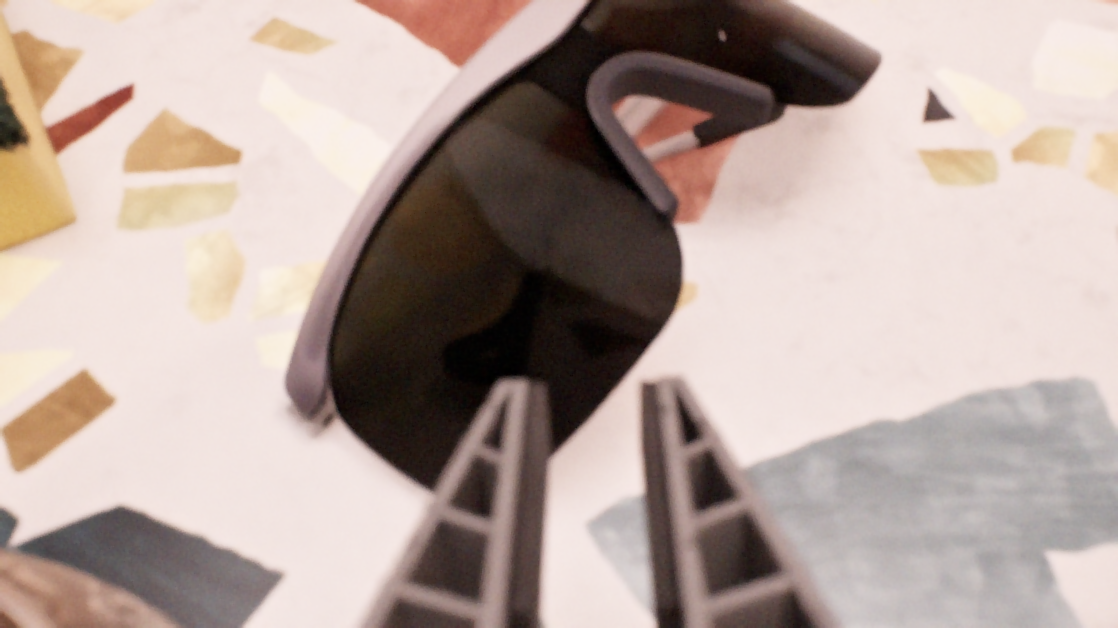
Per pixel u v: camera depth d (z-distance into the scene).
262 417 0.168
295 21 0.217
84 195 0.192
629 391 0.171
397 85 0.207
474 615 0.073
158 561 0.155
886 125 0.203
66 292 0.180
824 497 0.161
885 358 0.175
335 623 0.150
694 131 0.197
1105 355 0.175
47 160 0.184
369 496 0.160
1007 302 0.181
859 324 0.178
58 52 0.211
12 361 0.173
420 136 0.155
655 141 0.200
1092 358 0.175
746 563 0.085
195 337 0.175
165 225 0.188
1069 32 0.217
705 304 0.180
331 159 0.197
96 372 0.172
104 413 0.168
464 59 0.212
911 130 0.202
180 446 0.165
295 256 0.185
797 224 0.190
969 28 0.218
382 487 0.161
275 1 0.220
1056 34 0.217
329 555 0.155
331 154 0.198
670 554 0.080
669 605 0.075
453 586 0.088
